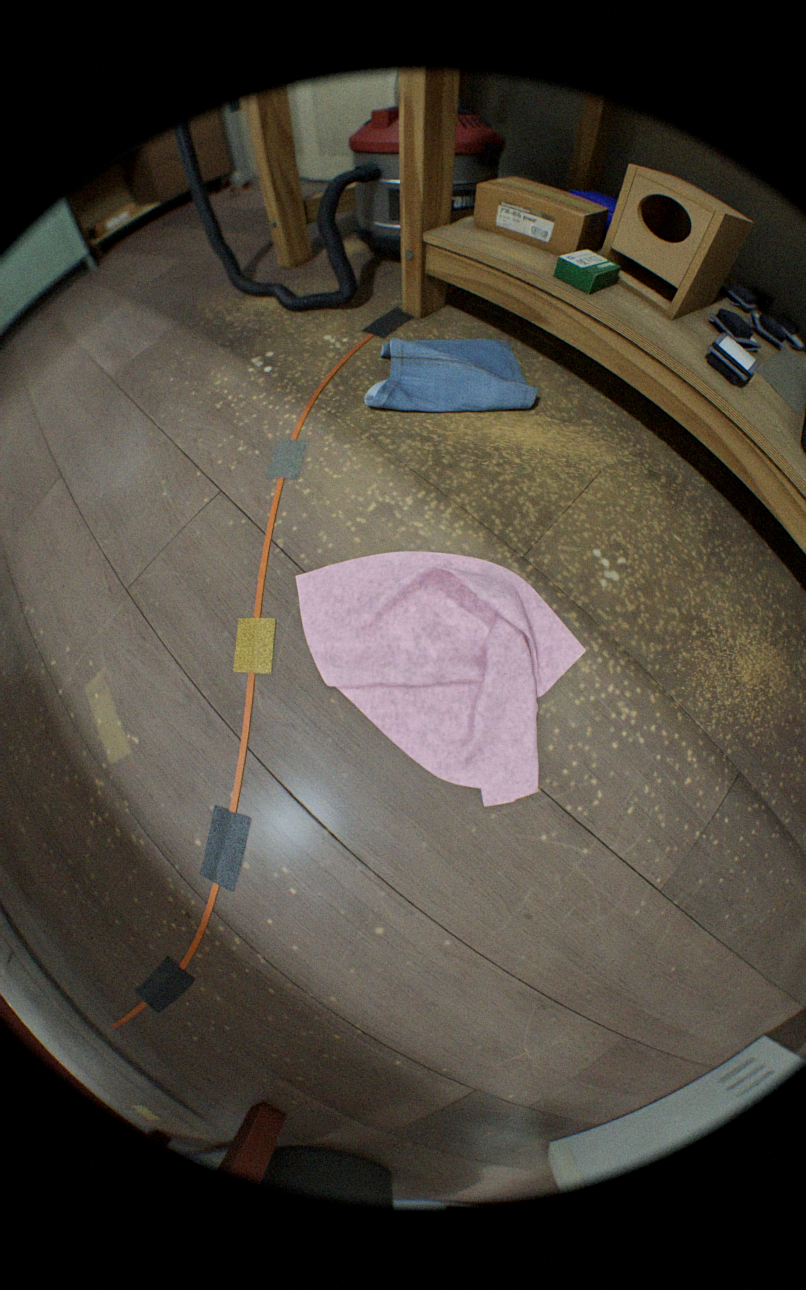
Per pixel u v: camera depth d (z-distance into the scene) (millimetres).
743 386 364
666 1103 272
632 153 331
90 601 478
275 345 587
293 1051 345
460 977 384
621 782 439
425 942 395
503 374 567
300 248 620
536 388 522
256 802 429
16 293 536
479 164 392
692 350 372
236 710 451
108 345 621
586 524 512
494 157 370
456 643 464
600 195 363
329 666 456
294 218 534
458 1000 375
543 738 450
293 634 472
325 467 524
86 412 567
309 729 449
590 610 485
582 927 398
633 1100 302
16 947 328
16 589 482
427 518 507
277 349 584
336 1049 350
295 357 578
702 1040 331
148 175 573
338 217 743
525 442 537
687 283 318
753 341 371
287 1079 328
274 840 419
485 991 378
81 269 750
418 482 519
